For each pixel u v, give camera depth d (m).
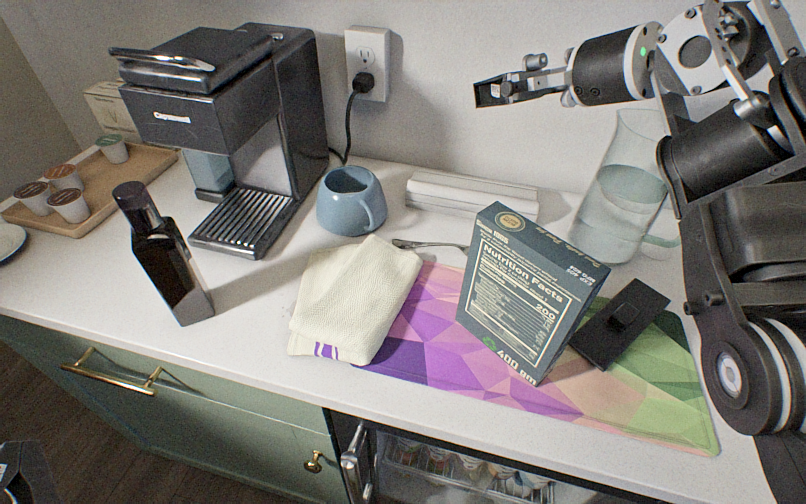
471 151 0.775
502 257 0.416
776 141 0.218
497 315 0.470
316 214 0.681
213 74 0.436
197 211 0.704
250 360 0.500
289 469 0.883
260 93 0.522
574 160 0.732
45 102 1.917
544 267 0.378
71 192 0.657
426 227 0.689
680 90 0.275
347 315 0.511
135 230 0.425
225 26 0.726
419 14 0.631
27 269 0.597
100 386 0.817
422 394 0.475
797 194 0.197
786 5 0.511
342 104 0.776
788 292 0.198
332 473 0.778
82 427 1.296
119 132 0.842
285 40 0.583
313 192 0.752
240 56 0.475
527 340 0.449
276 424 0.654
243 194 0.697
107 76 0.875
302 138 0.665
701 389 0.484
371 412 0.462
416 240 0.665
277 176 0.671
